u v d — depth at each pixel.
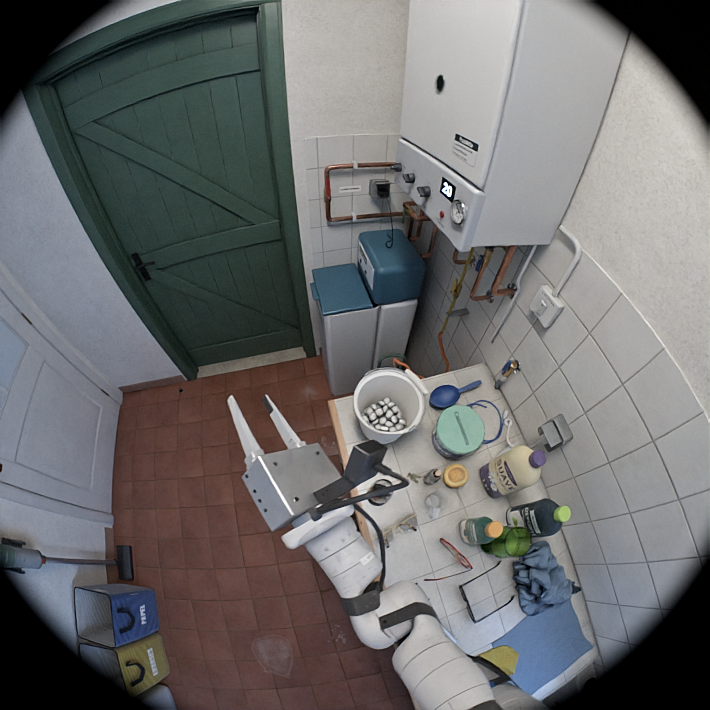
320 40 0.624
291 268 1.435
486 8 0.214
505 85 0.279
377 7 0.541
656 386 0.354
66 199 0.722
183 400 1.848
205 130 0.850
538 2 0.159
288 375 2.007
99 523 1.111
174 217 1.105
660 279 0.324
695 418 0.261
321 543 0.288
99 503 1.190
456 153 0.461
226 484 1.518
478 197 0.452
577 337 0.571
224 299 1.580
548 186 0.447
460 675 0.127
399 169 0.704
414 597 0.243
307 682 0.798
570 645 0.373
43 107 0.404
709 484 0.209
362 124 0.933
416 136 0.581
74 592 0.635
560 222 0.549
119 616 0.667
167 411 1.784
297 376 2.004
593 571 0.460
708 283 0.225
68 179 0.662
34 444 0.831
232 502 1.453
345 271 1.433
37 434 0.871
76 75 0.431
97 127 0.627
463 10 0.252
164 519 1.324
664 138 0.218
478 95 0.337
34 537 0.606
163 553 1.188
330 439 1.733
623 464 0.432
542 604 0.446
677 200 0.243
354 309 1.283
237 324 1.790
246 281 1.545
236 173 1.049
